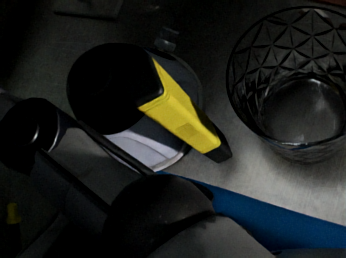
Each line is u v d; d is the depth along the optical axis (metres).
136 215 0.061
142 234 0.060
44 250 0.069
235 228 0.062
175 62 0.310
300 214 0.272
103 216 0.065
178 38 0.352
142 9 0.378
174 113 0.187
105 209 0.065
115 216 0.062
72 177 0.070
